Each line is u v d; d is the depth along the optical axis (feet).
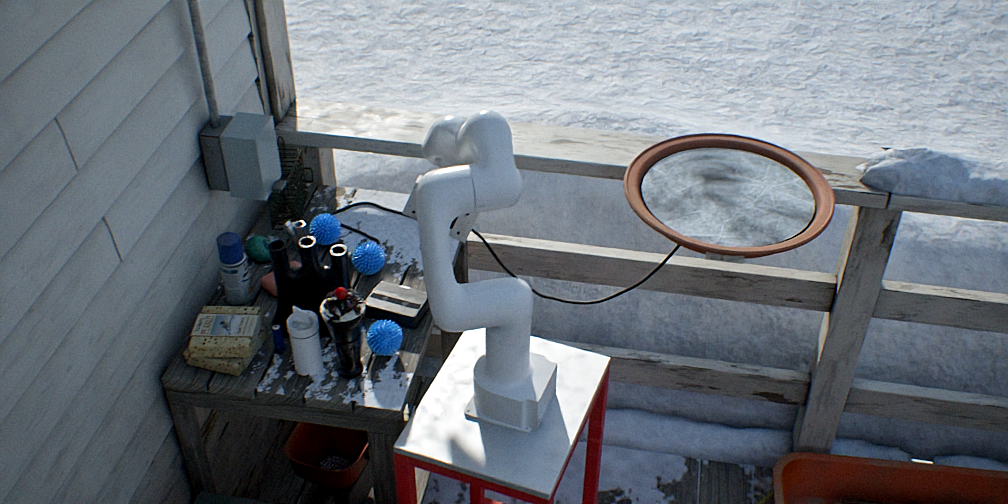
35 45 4.818
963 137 11.428
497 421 6.263
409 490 6.335
